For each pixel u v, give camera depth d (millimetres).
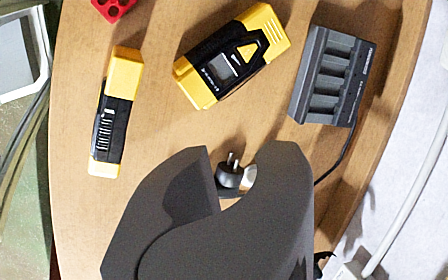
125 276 87
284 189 120
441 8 377
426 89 403
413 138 417
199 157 163
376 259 408
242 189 445
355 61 386
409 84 433
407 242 391
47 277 1387
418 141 407
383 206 449
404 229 402
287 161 144
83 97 314
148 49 323
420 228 376
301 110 387
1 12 485
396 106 434
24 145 552
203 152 176
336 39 373
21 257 1276
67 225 361
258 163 144
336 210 518
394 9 428
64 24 277
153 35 320
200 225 108
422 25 397
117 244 101
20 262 1283
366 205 482
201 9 328
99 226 381
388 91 449
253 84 387
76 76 303
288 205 111
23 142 537
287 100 415
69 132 321
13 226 1203
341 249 513
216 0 330
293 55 393
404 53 424
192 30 334
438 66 384
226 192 393
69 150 328
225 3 335
